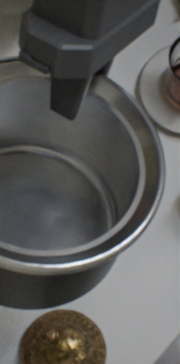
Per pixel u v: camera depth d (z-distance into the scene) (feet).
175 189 2.817
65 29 1.595
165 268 2.752
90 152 1.988
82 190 2.018
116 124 1.825
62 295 1.783
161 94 2.862
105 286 2.737
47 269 1.557
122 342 2.694
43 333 2.510
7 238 1.914
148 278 2.744
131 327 2.705
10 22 2.962
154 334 2.700
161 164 1.726
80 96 1.778
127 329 2.704
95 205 2.003
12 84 1.813
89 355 2.518
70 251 1.612
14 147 2.040
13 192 1.980
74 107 1.801
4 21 2.963
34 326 2.660
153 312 2.717
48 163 2.041
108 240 1.635
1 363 2.677
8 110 1.900
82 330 2.566
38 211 1.966
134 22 1.699
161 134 2.863
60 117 1.936
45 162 2.041
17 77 1.810
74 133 1.969
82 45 1.569
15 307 1.818
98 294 2.731
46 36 1.570
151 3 1.740
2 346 2.690
